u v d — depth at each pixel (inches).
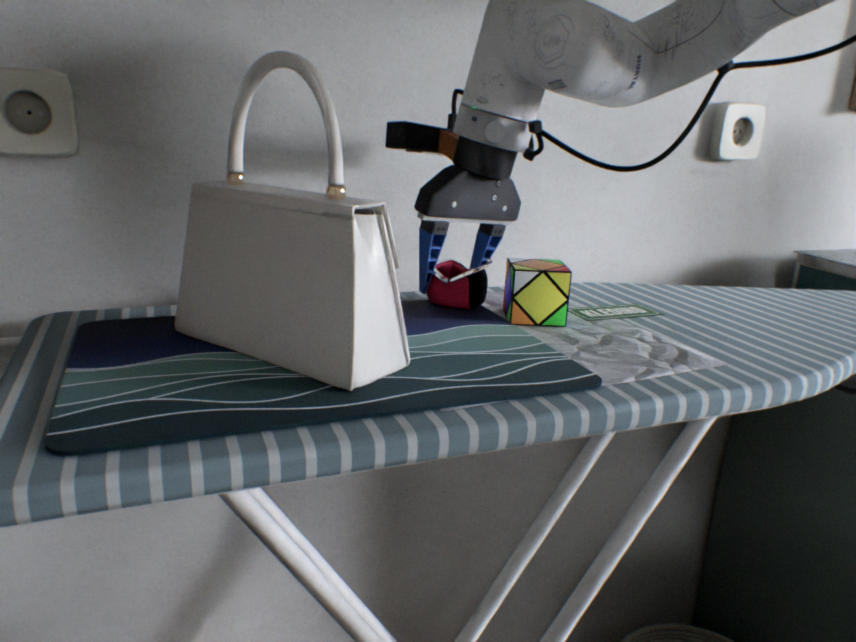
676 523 46.97
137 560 33.09
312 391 18.93
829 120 41.20
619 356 23.25
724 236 40.85
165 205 28.81
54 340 22.48
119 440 15.73
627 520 27.76
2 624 31.57
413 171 32.42
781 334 26.67
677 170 38.13
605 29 21.18
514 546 42.01
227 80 28.26
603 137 35.73
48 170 26.85
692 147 38.04
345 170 31.20
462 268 28.83
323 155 30.63
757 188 40.69
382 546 38.29
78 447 15.33
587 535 44.09
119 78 26.81
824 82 40.17
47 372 19.84
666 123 36.92
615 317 27.83
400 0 29.88
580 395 19.87
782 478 41.57
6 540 30.50
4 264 27.25
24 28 25.22
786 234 42.69
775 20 19.01
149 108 27.51
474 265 29.09
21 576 31.23
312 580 23.93
